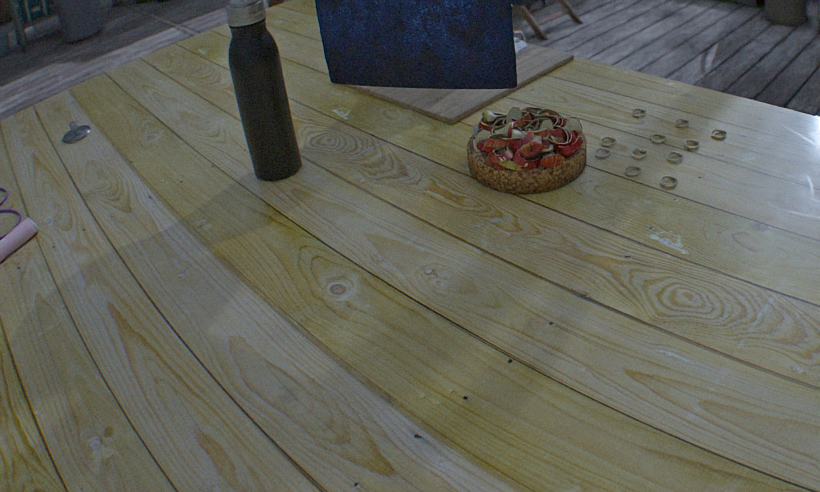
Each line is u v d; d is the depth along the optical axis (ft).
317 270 2.207
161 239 2.312
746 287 2.106
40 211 2.411
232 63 2.525
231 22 2.474
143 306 1.932
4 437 1.207
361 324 1.966
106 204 2.518
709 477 1.431
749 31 13.271
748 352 1.832
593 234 2.416
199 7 16.783
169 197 2.605
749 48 12.377
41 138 3.128
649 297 2.089
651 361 1.827
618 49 12.411
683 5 14.930
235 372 1.716
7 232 2.215
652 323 1.976
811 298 2.027
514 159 2.615
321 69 3.971
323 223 2.475
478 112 3.365
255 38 2.524
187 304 1.975
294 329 1.921
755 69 11.432
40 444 1.246
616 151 2.975
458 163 2.903
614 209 2.560
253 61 2.521
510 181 2.644
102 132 3.206
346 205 2.595
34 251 2.122
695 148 2.966
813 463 1.428
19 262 2.034
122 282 2.035
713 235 2.382
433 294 2.114
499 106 3.424
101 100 3.644
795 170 2.772
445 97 3.456
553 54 3.983
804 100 10.243
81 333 1.742
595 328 1.965
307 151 3.011
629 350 1.873
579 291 2.128
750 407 1.635
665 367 1.802
